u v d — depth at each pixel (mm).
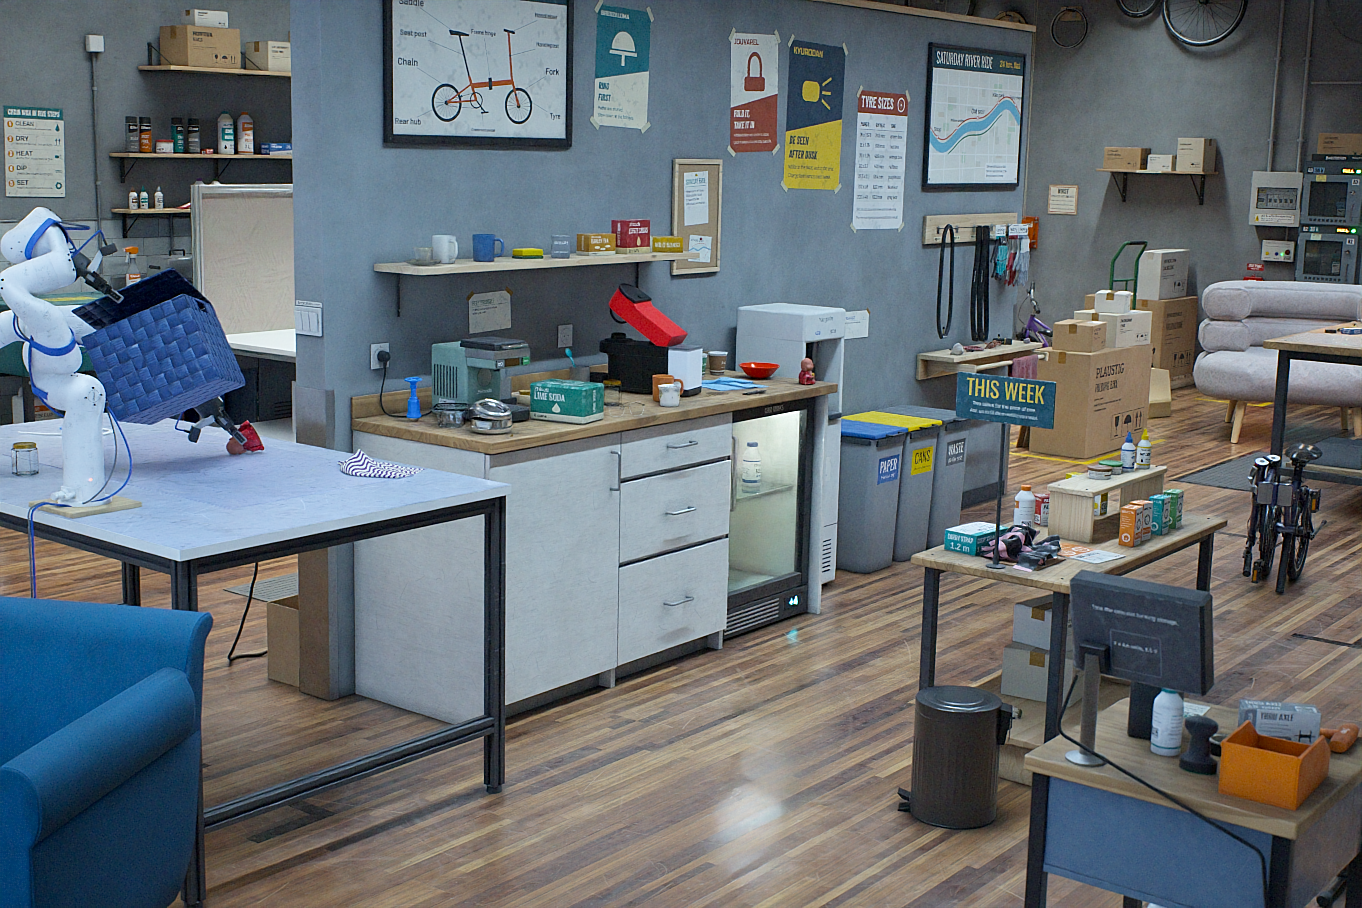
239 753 4985
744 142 6828
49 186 9035
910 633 6379
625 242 6103
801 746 5148
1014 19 14138
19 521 4218
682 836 4458
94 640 3489
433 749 4505
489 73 5660
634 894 4107
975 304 8368
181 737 3404
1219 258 13347
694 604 5937
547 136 5916
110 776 3118
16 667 3505
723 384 6324
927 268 8092
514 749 5068
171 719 3337
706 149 6642
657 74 6353
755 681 5765
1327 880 2482
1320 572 7464
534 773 4879
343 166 5234
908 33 7697
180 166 9660
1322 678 5939
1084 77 13847
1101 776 2444
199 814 3936
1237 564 7577
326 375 5285
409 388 5566
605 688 5655
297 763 4916
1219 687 5813
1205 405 12407
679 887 4151
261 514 4164
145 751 3241
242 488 4454
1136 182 13686
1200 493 9157
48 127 8988
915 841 4459
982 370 8653
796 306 6911
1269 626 6584
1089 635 2478
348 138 5236
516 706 5373
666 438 5694
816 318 6709
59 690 3479
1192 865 2392
